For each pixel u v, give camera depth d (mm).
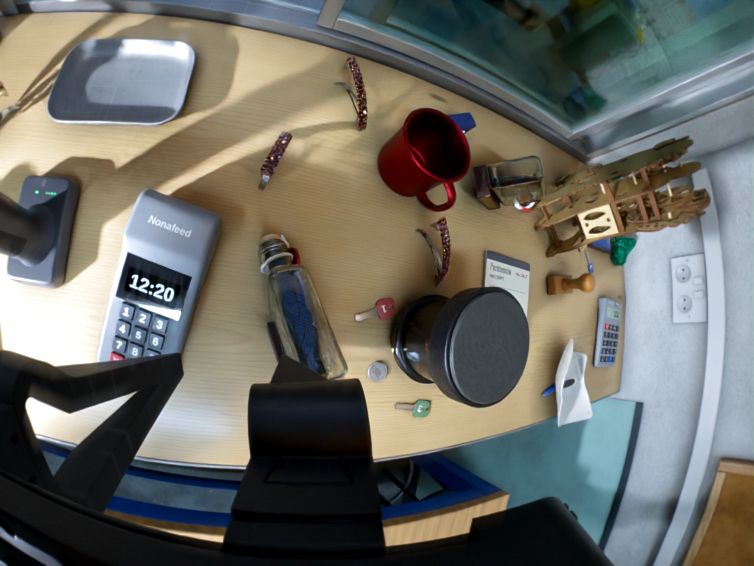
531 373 437
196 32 328
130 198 283
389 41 383
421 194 385
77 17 269
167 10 310
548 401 447
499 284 424
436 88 447
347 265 354
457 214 420
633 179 358
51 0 237
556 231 504
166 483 948
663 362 466
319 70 380
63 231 238
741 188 323
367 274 361
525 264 450
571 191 414
